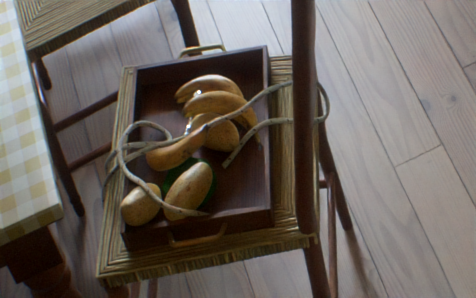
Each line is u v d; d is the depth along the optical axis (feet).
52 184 4.875
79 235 7.946
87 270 7.754
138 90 6.485
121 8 7.104
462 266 7.395
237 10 9.142
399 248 7.543
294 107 5.201
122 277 5.862
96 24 7.074
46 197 4.835
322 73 8.603
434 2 8.918
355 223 7.712
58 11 7.119
